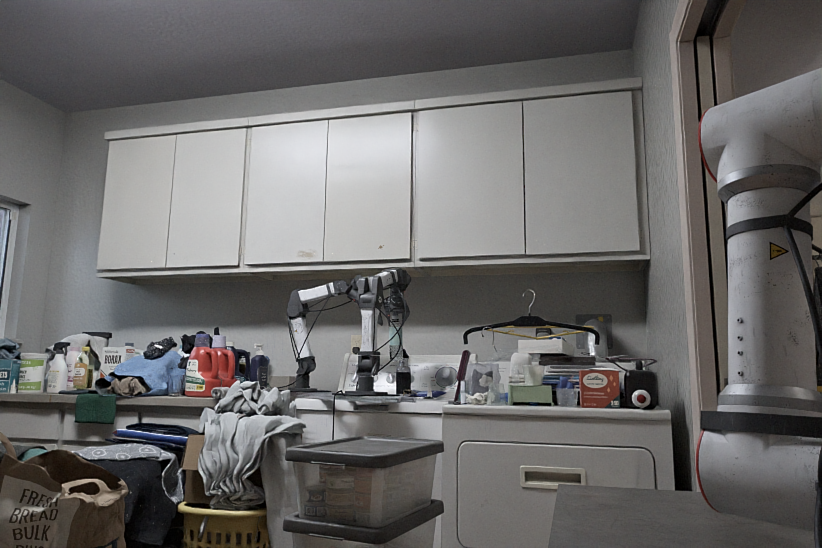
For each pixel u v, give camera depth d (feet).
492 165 9.597
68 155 13.138
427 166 9.868
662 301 7.871
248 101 12.211
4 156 11.846
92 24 9.917
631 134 9.133
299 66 11.184
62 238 12.819
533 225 9.281
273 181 10.535
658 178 7.900
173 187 11.031
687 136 6.096
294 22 9.785
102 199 12.723
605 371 6.677
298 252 10.197
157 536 7.360
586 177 9.198
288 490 7.293
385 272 8.670
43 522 4.812
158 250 10.895
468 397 7.094
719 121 2.647
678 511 4.091
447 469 6.832
